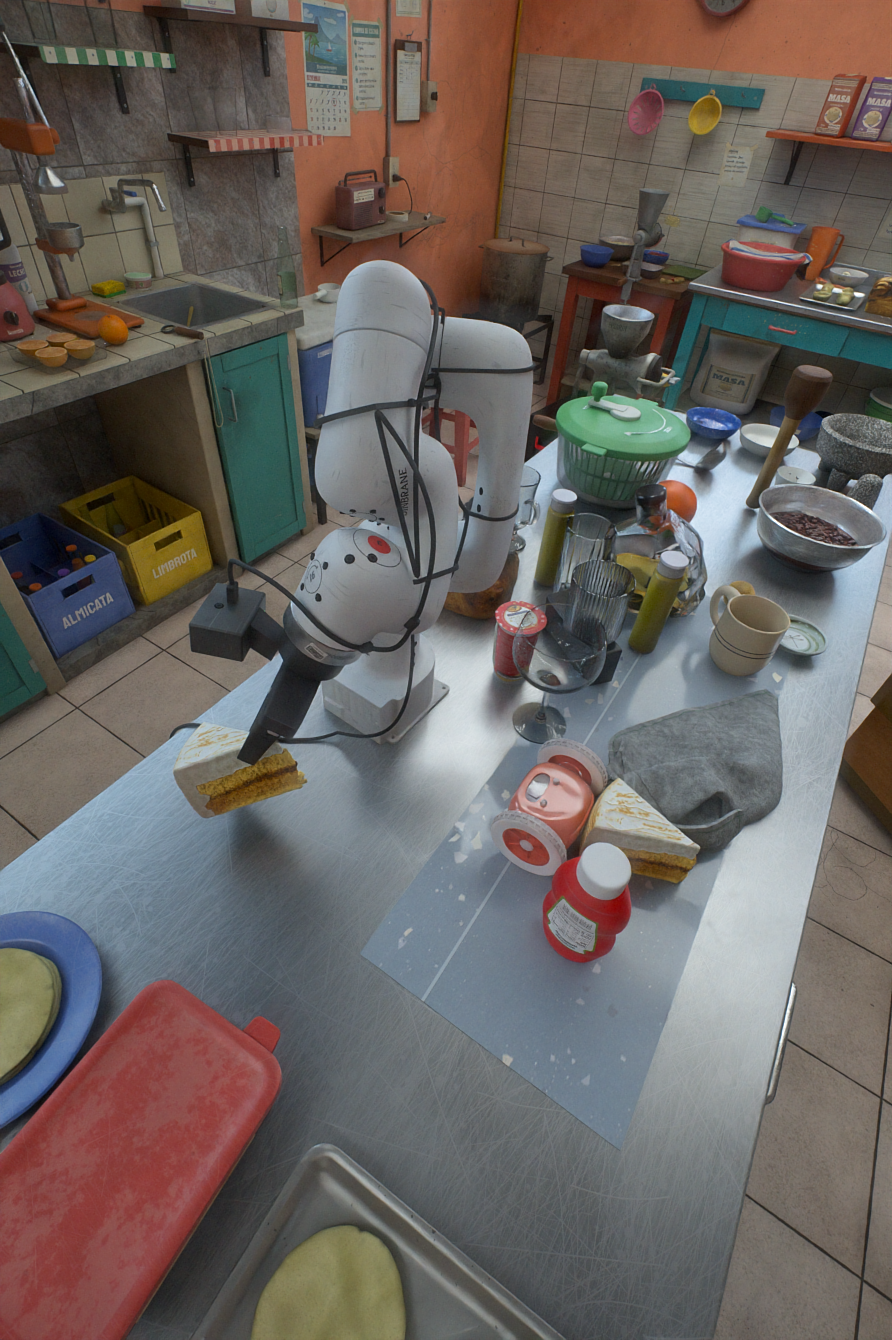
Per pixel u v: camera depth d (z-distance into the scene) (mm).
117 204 1990
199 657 2153
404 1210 478
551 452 1462
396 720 723
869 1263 1153
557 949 630
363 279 479
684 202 3363
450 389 580
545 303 4058
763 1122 1299
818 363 3432
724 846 725
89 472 2389
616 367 1502
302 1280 449
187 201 2267
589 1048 579
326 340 2395
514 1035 583
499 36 3262
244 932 634
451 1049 572
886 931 1613
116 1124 459
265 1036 508
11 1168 438
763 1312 1098
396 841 718
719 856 731
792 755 850
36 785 1753
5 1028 543
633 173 3415
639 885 698
